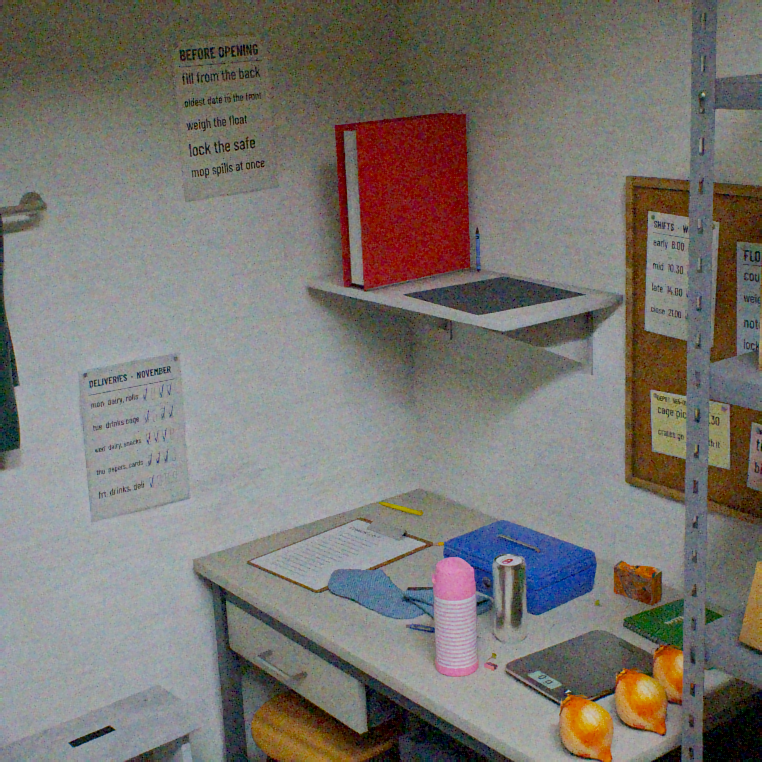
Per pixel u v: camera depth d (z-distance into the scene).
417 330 2.956
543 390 2.660
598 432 2.557
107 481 2.573
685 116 2.237
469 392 2.851
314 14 2.667
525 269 2.632
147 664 2.709
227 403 2.711
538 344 2.446
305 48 2.669
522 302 2.397
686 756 1.870
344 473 2.932
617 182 2.390
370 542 2.733
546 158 2.523
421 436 3.023
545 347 2.459
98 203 2.458
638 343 2.410
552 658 2.179
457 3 2.638
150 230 2.533
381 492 3.007
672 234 2.292
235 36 2.565
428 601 2.400
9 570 2.484
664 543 2.474
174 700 2.627
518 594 2.250
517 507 2.798
